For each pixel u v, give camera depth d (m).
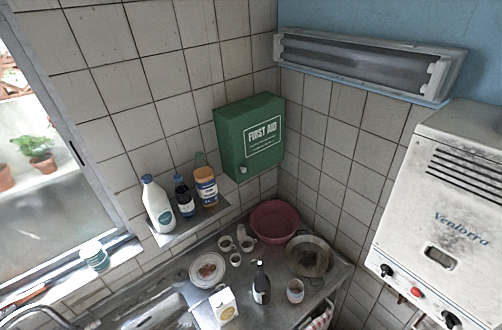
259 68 1.104
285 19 1.016
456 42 0.617
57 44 0.658
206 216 1.076
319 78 0.999
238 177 1.134
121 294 1.167
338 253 1.342
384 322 1.305
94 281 1.031
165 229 0.997
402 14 0.684
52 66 0.671
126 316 1.151
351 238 1.243
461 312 0.660
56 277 1.028
